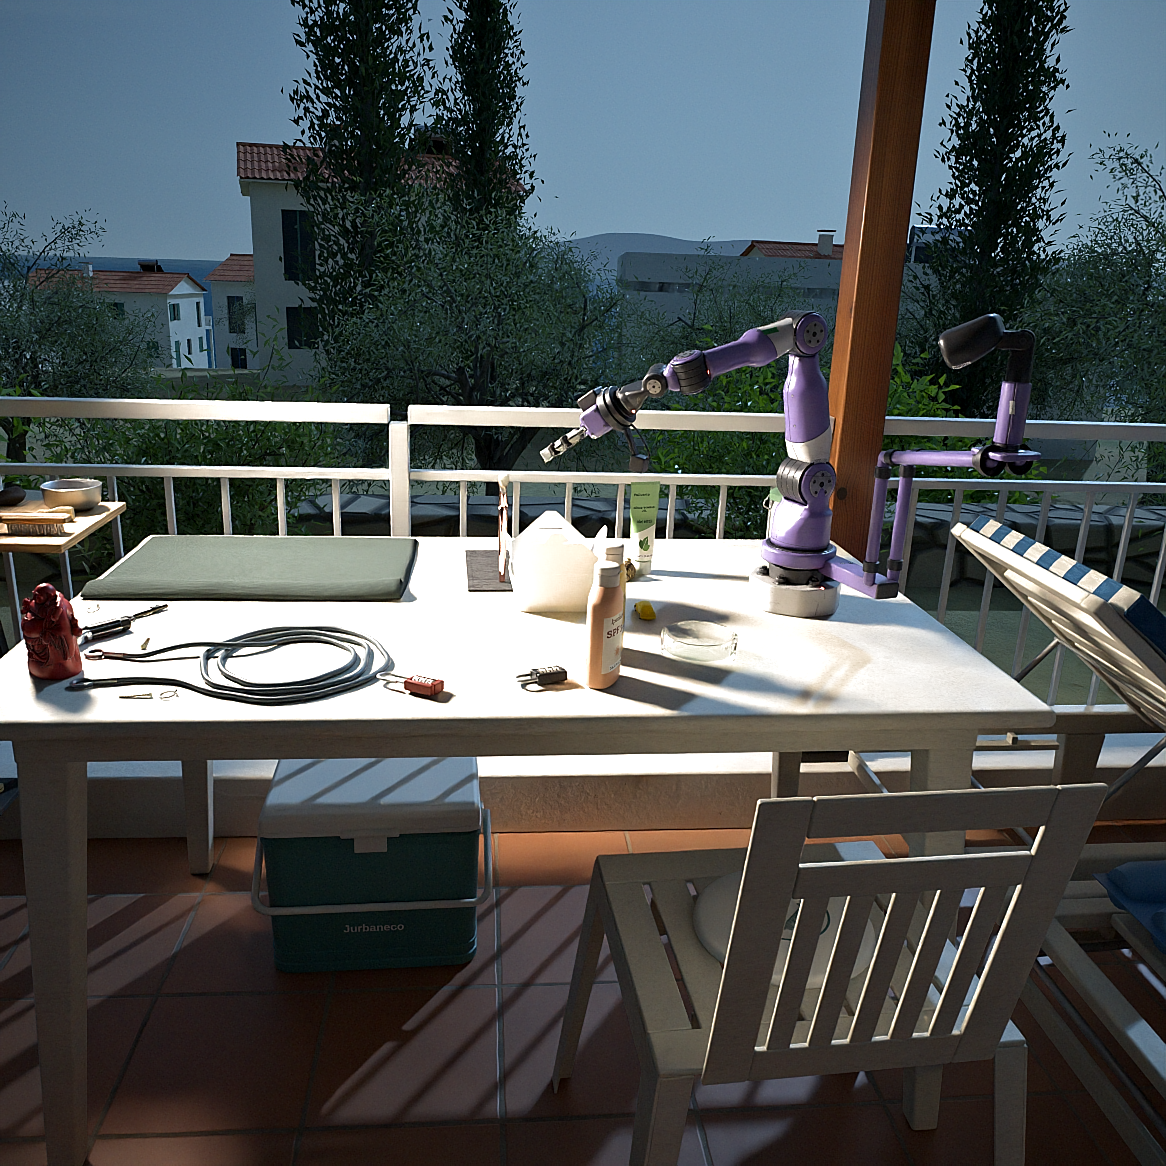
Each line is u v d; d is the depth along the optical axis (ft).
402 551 5.989
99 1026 5.399
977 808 2.871
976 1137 4.896
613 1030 5.523
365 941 5.853
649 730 3.968
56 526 5.272
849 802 2.789
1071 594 5.405
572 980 4.892
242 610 4.965
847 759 7.651
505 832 7.442
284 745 4.049
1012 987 3.327
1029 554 6.092
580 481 6.960
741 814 7.569
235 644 4.396
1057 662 7.773
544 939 6.261
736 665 4.495
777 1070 3.381
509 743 4.149
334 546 6.064
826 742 4.302
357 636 4.668
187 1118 4.839
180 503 9.859
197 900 6.508
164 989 5.697
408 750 4.112
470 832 5.718
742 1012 3.196
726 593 5.516
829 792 7.581
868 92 6.391
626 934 4.073
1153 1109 3.987
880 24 6.195
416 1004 5.663
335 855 5.636
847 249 6.759
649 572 5.832
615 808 7.453
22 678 4.073
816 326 4.815
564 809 7.416
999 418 3.869
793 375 4.949
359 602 5.147
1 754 7.288
